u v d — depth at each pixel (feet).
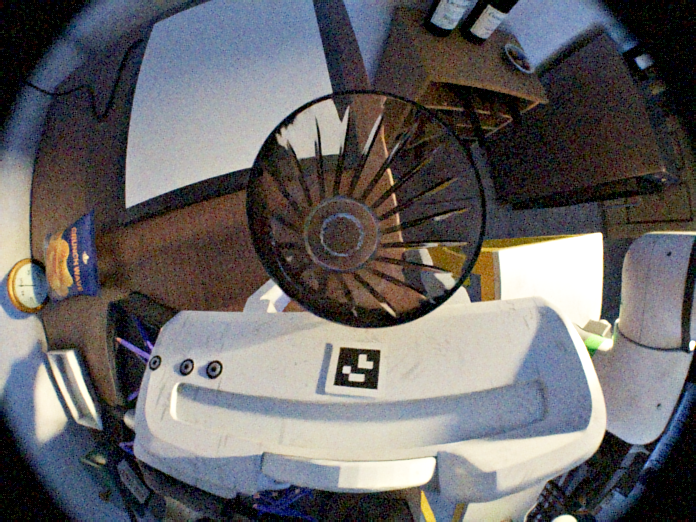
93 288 0.523
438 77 1.218
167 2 0.634
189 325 0.309
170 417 0.205
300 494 0.660
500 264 0.944
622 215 3.187
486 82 1.237
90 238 0.517
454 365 0.231
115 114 0.553
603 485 1.568
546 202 2.339
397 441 0.189
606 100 0.992
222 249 0.656
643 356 0.385
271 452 0.183
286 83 0.589
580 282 1.023
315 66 0.591
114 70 0.515
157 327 0.595
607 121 1.095
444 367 0.232
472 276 3.461
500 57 1.228
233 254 0.660
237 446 0.186
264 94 0.586
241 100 0.581
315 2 0.555
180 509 0.636
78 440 0.561
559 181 2.027
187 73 0.544
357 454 0.179
